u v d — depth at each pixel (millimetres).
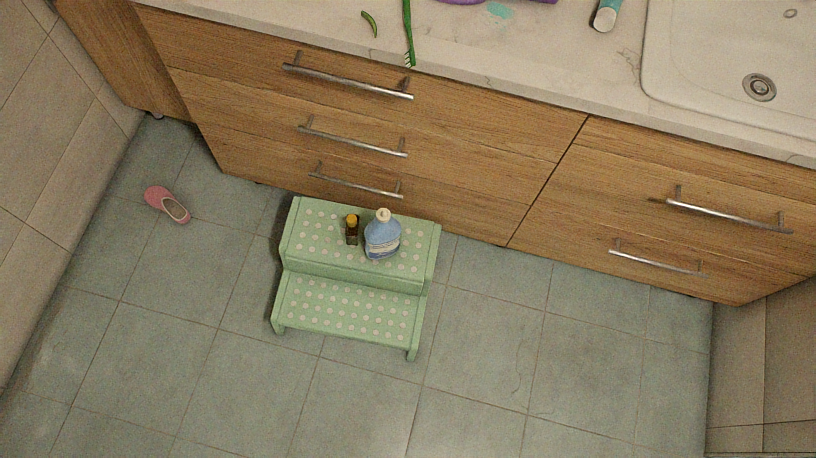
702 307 1674
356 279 1477
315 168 1430
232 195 1743
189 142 1805
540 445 1511
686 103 891
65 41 1394
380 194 1471
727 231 1184
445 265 1688
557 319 1642
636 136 976
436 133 1138
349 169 1385
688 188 1078
